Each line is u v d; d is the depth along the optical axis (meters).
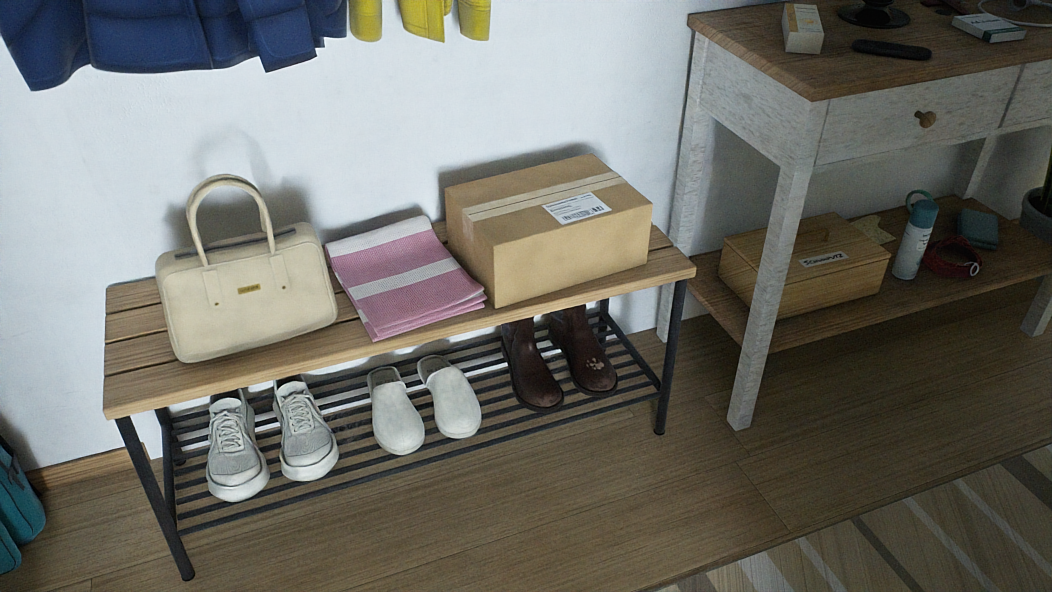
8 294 1.394
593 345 1.721
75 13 1.099
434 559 1.517
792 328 1.710
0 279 1.374
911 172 2.096
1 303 1.398
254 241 1.238
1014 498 1.632
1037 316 2.010
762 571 1.495
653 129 1.708
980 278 1.857
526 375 1.669
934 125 1.458
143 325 1.353
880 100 1.373
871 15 1.522
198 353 1.258
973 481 1.666
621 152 1.711
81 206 1.355
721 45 1.486
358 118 1.450
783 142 1.415
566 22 1.495
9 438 1.553
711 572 1.492
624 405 1.673
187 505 1.613
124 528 1.568
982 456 1.726
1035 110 1.540
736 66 1.494
